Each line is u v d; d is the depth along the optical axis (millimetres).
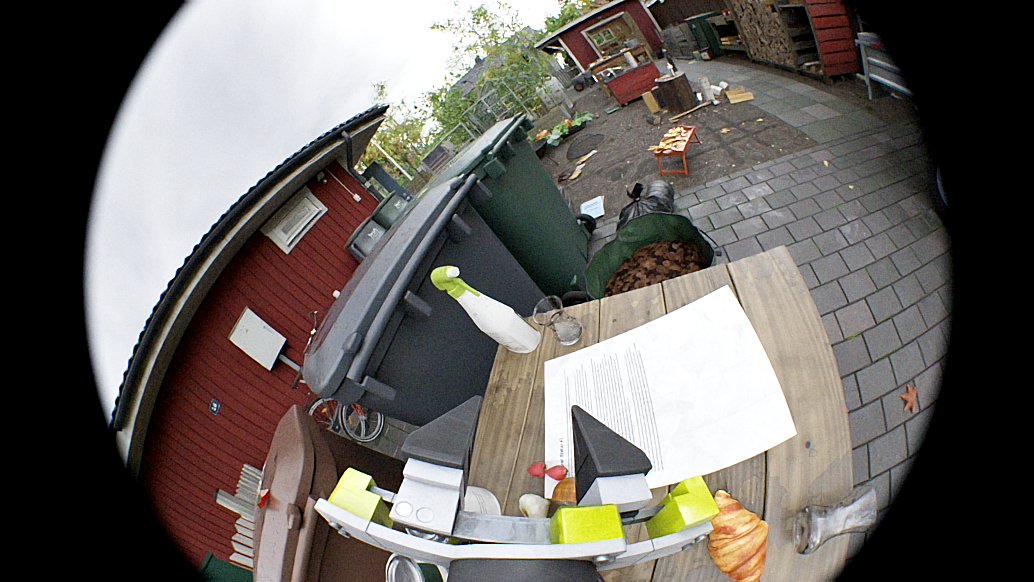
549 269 1274
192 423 694
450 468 78
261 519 154
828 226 582
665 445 228
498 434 393
